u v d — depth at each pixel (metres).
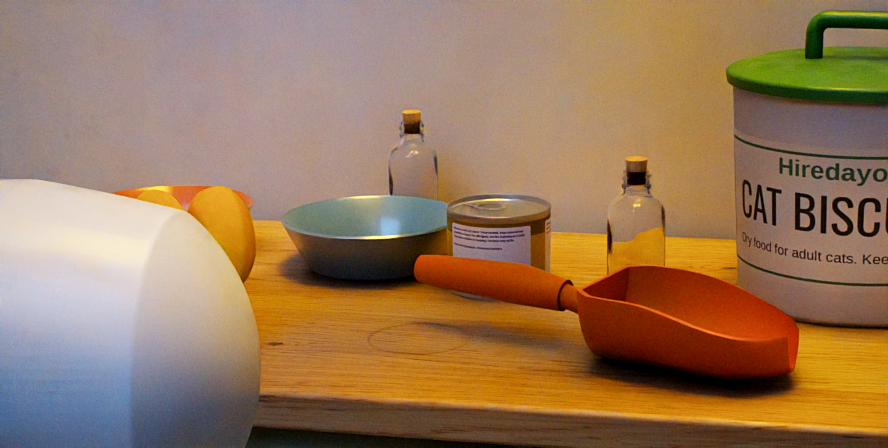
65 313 0.427
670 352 0.957
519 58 1.330
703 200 1.321
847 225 1.049
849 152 1.036
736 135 1.110
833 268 1.060
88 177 1.445
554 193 1.349
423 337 1.065
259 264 1.251
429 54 1.347
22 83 1.439
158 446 0.433
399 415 0.955
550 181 1.348
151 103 1.415
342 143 1.382
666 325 0.947
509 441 0.942
